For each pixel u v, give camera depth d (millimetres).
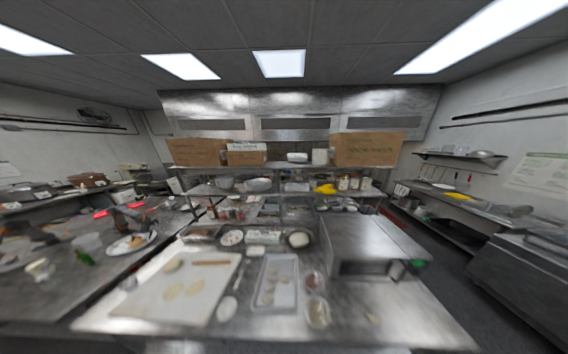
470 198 1664
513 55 1403
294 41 1185
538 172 1315
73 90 2201
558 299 849
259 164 1073
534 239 984
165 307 631
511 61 1483
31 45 1198
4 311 652
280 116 2307
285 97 2181
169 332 554
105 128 2881
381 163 985
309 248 989
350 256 656
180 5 869
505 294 1066
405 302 650
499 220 1319
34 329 922
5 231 852
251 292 700
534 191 1337
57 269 871
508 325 1051
